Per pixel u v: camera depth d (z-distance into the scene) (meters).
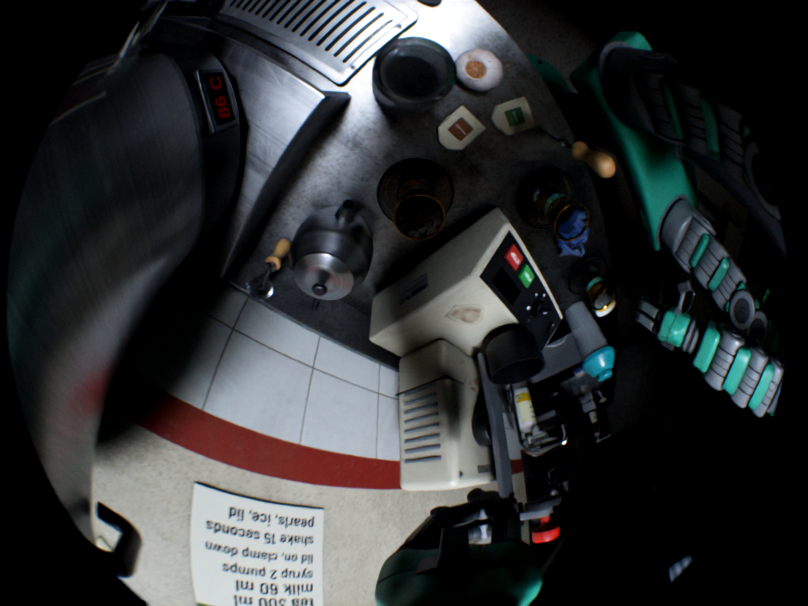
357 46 0.171
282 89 0.133
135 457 0.116
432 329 0.385
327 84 0.215
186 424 0.198
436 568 0.065
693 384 1.176
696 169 0.385
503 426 0.322
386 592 0.058
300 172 0.307
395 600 0.051
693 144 0.087
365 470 0.353
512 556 0.065
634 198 0.369
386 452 0.405
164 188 0.088
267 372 0.329
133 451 0.118
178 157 0.090
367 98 0.235
